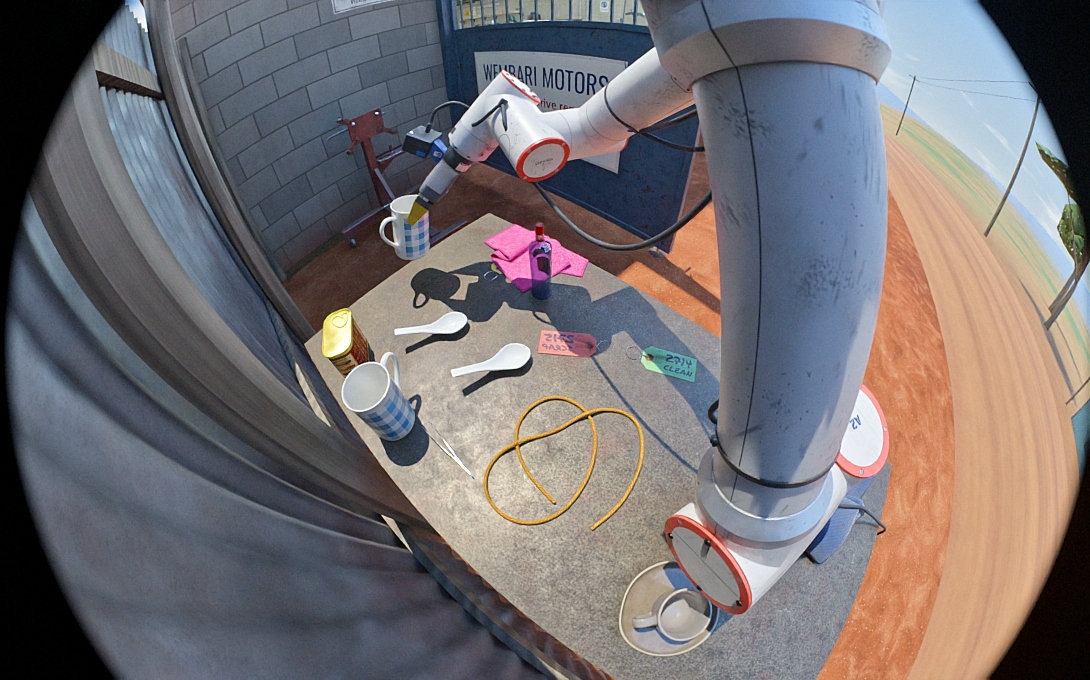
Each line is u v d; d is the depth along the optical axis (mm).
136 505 81
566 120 397
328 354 473
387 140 2117
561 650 751
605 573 366
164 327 137
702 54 84
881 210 81
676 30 82
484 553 383
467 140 451
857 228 84
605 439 478
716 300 1752
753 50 69
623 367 550
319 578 244
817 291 103
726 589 204
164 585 65
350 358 494
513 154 398
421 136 455
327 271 1980
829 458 143
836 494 212
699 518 225
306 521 343
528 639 667
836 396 120
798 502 160
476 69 1924
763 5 52
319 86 1426
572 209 2278
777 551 171
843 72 57
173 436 167
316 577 240
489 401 517
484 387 532
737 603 190
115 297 87
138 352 121
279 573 190
